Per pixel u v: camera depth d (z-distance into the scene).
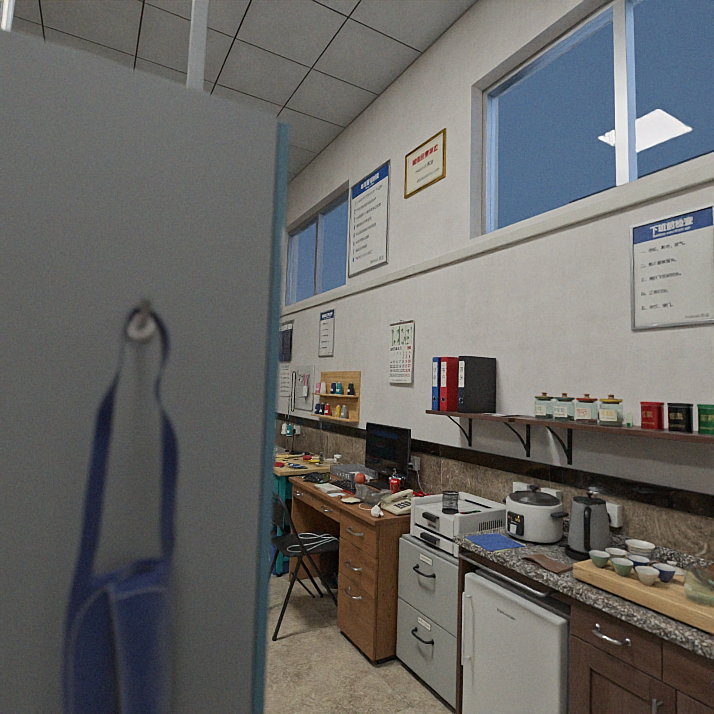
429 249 3.178
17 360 0.467
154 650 0.456
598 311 2.076
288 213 5.648
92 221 0.507
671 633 1.243
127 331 0.516
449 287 2.972
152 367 0.530
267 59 3.507
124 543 0.507
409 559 2.342
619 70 2.157
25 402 0.468
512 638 1.723
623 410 1.949
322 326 4.576
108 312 0.510
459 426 2.690
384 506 2.574
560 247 2.270
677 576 1.483
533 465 2.290
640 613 1.338
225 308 0.576
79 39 3.340
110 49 3.437
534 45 2.549
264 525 0.589
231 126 0.590
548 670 1.582
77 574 0.440
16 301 0.469
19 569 0.459
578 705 1.479
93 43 3.378
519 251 2.493
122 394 0.513
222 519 0.561
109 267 0.513
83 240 0.501
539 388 2.325
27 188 0.478
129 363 0.518
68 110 0.500
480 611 1.869
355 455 3.830
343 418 3.931
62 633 0.474
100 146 0.514
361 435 3.747
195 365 0.554
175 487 0.495
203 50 1.316
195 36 1.306
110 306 0.512
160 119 0.547
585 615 1.481
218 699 0.548
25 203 0.476
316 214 5.142
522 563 1.707
